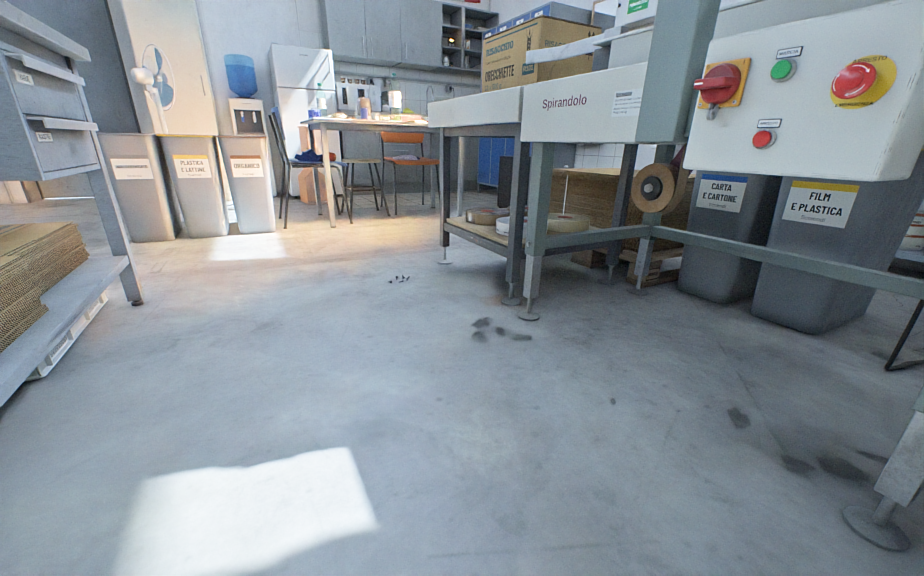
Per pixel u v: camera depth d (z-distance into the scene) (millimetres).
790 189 1308
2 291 793
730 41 596
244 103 3884
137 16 3219
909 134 481
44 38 962
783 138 556
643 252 1630
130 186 2218
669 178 1166
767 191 1424
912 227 1903
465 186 5141
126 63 3632
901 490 606
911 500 598
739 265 1529
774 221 1373
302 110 3908
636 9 3126
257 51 4059
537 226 1292
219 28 3859
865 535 639
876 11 459
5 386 669
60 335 869
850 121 493
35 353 768
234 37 3935
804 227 1294
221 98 4046
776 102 557
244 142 2396
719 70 596
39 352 782
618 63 1034
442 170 1890
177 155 2266
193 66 3486
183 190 2340
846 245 1214
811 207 1268
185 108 3554
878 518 645
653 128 770
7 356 744
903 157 496
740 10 774
